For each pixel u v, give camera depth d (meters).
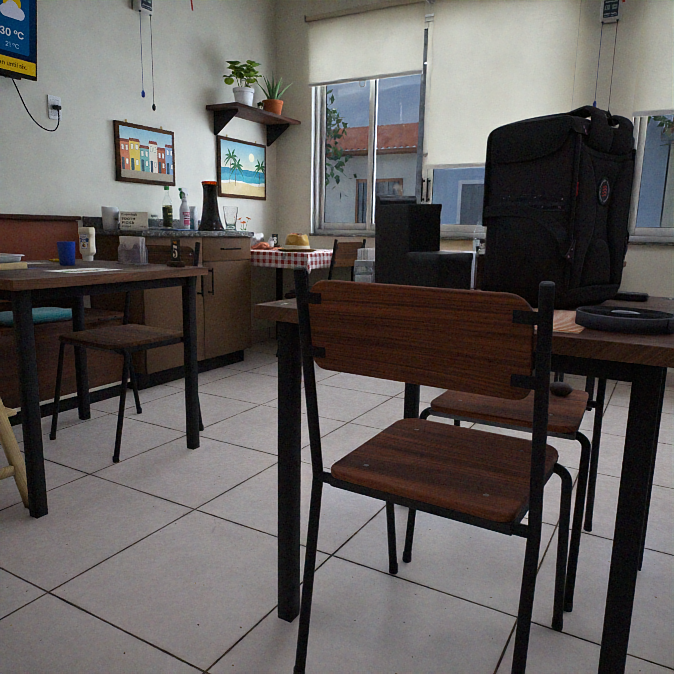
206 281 3.538
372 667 1.237
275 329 4.979
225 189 4.226
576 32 3.499
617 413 3.025
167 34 3.640
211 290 3.585
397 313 0.959
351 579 1.546
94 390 2.988
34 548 1.663
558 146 1.154
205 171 4.059
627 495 0.946
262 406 3.022
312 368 1.094
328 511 1.915
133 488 2.054
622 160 1.283
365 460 1.175
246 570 1.577
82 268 2.108
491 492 1.042
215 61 4.026
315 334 1.059
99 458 2.310
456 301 0.899
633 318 0.951
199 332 3.534
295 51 4.504
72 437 2.531
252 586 1.507
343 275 4.595
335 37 4.274
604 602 1.471
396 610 1.424
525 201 1.221
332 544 1.716
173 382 3.450
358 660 1.256
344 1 4.244
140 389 3.272
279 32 4.548
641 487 0.933
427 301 0.924
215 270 3.597
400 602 1.455
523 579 0.968
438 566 1.614
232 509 1.916
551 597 1.487
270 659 1.254
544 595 1.494
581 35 3.527
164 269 2.158
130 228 3.252
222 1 4.021
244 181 4.398
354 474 1.107
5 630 1.327
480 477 1.105
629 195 1.317
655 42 3.311
